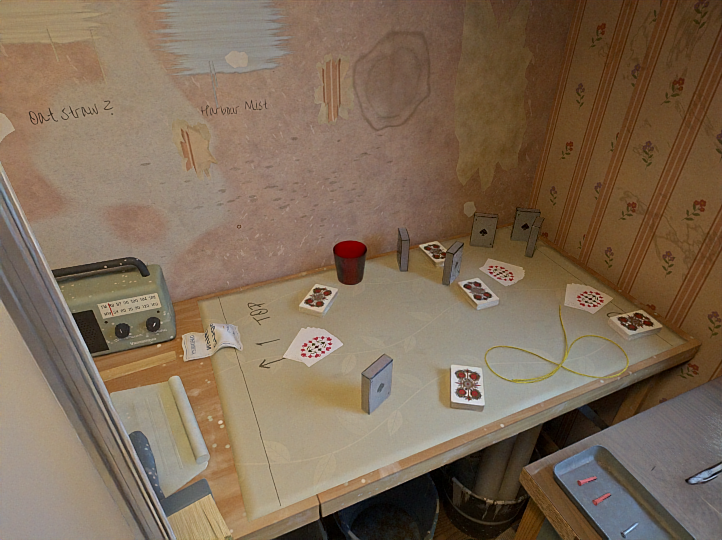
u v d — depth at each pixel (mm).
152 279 856
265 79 875
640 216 1030
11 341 271
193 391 824
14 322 245
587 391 830
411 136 1072
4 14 679
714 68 830
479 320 985
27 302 247
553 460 717
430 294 1059
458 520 1371
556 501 663
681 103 896
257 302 1031
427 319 987
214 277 1058
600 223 1133
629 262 1083
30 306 249
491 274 1122
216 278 1062
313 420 775
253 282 1109
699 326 963
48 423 311
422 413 788
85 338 850
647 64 939
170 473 692
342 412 788
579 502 640
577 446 737
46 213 844
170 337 914
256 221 1026
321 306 996
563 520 644
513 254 1199
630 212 1051
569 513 649
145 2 739
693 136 889
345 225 1130
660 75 920
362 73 945
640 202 1023
